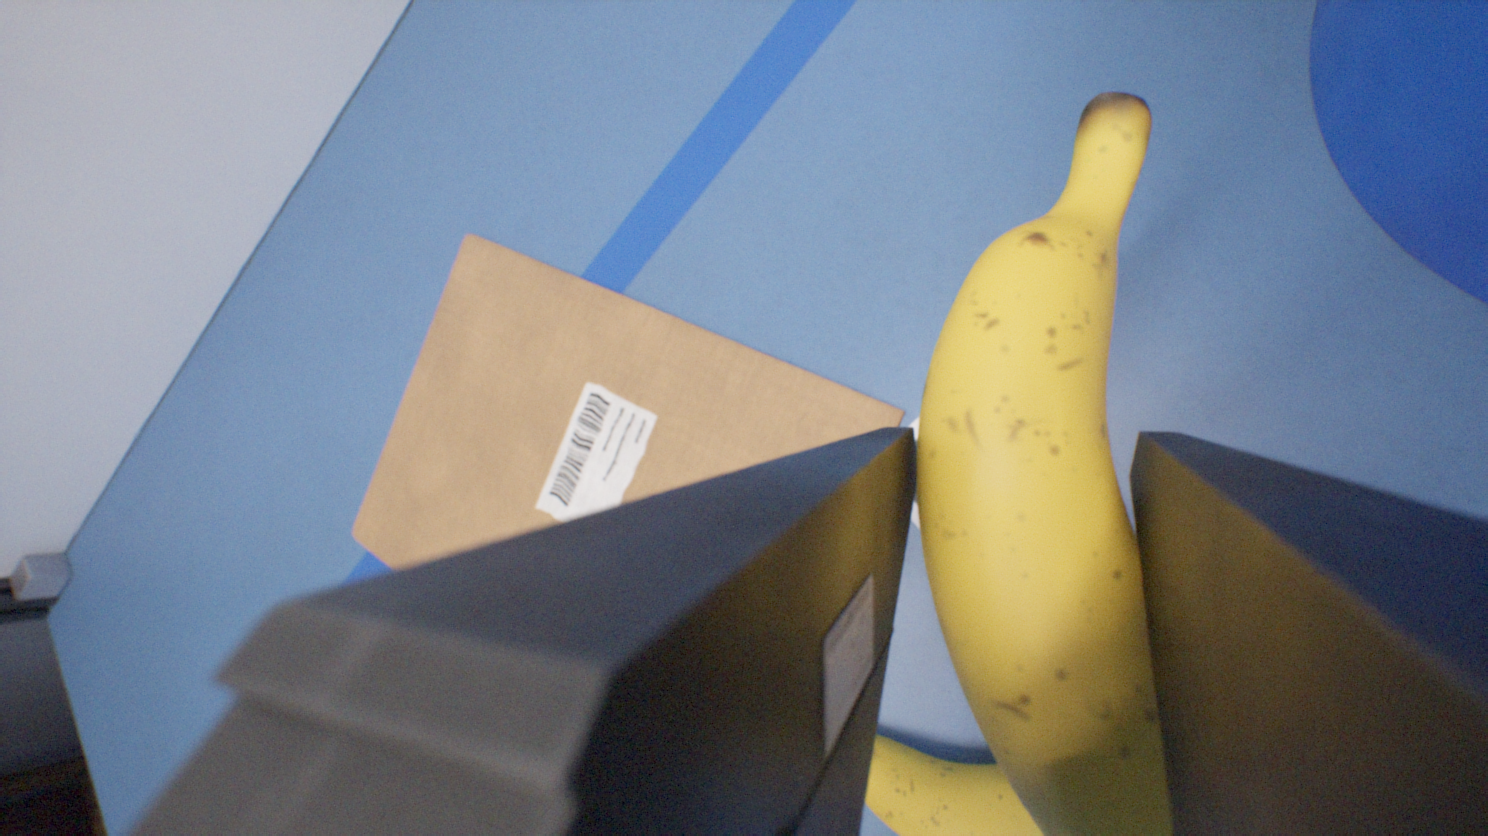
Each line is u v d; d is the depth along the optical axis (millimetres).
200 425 498
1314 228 220
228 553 466
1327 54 209
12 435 473
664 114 341
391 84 441
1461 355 202
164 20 369
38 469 503
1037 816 93
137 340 482
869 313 283
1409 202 194
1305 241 221
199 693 463
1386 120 186
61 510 539
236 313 492
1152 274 239
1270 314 223
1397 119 182
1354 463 210
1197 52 240
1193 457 74
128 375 496
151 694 489
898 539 98
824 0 308
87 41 355
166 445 515
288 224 475
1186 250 236
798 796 55
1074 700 86
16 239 396
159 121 400
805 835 57
